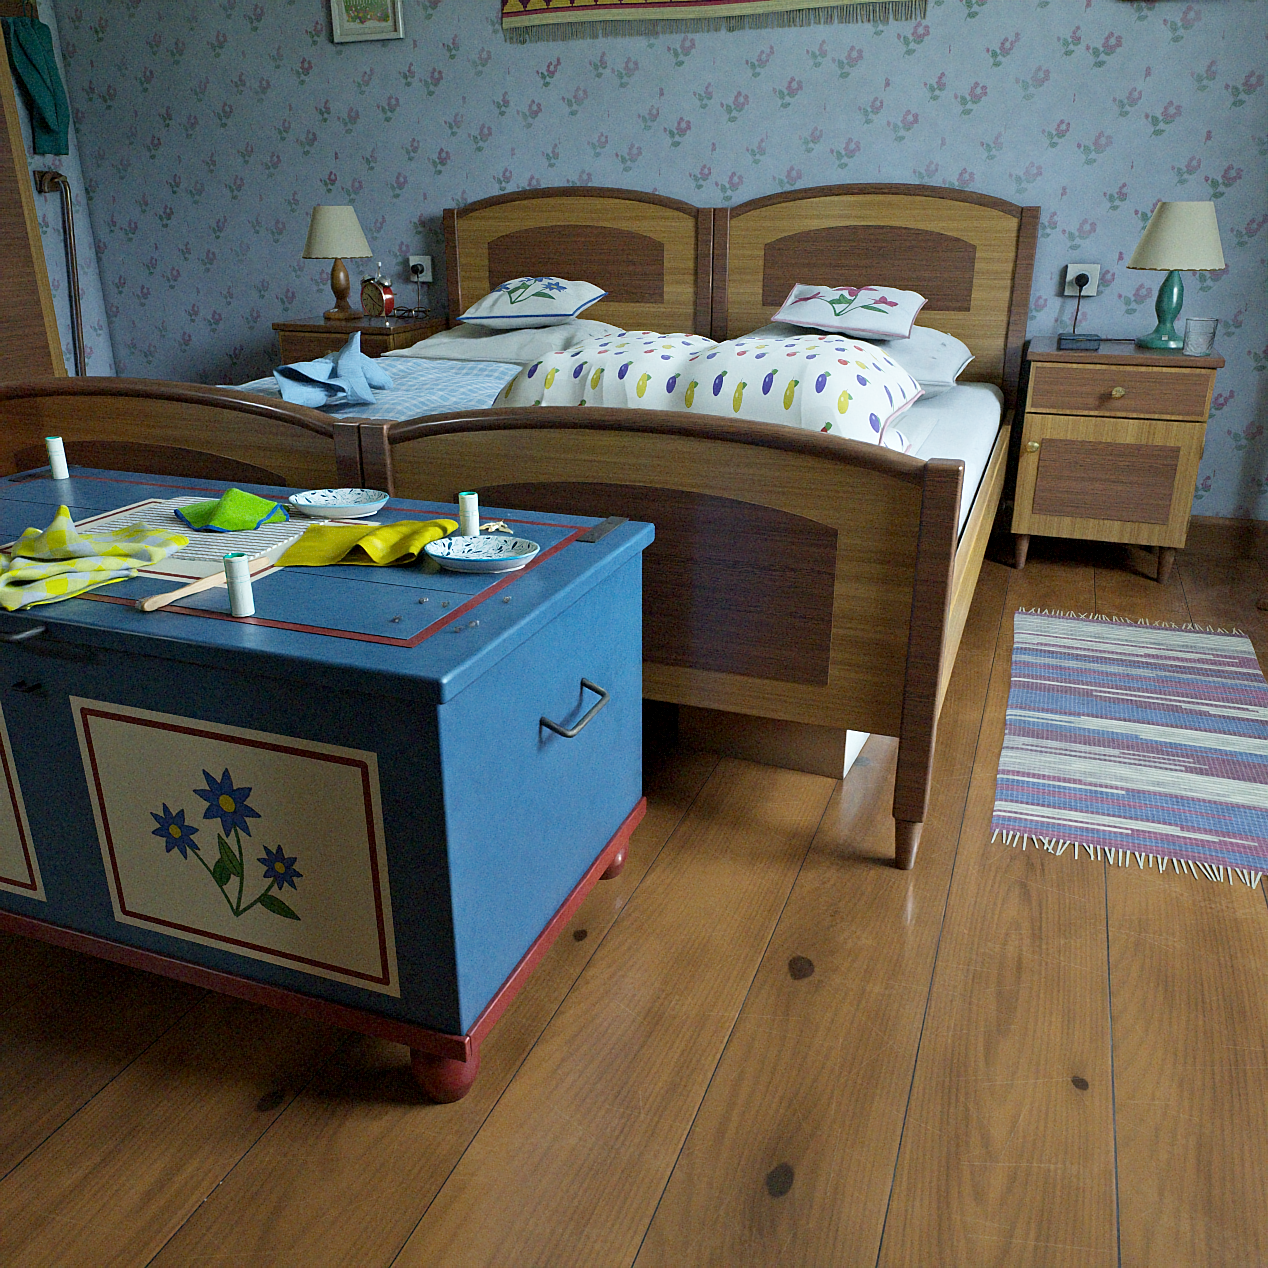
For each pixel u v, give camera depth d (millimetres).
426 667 1040
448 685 1022
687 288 3461
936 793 1920
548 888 1366
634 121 3412
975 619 2729
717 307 3436
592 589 1378
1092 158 3012
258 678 1117
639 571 1534
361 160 3780
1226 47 2824
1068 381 2857
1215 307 3029
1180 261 2766
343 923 1195
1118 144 2980
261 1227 1107
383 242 3856
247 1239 1094
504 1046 1344
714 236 3366
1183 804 1874
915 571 1525
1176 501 2865
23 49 3857
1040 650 2528
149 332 4349
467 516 1395
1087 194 3046
